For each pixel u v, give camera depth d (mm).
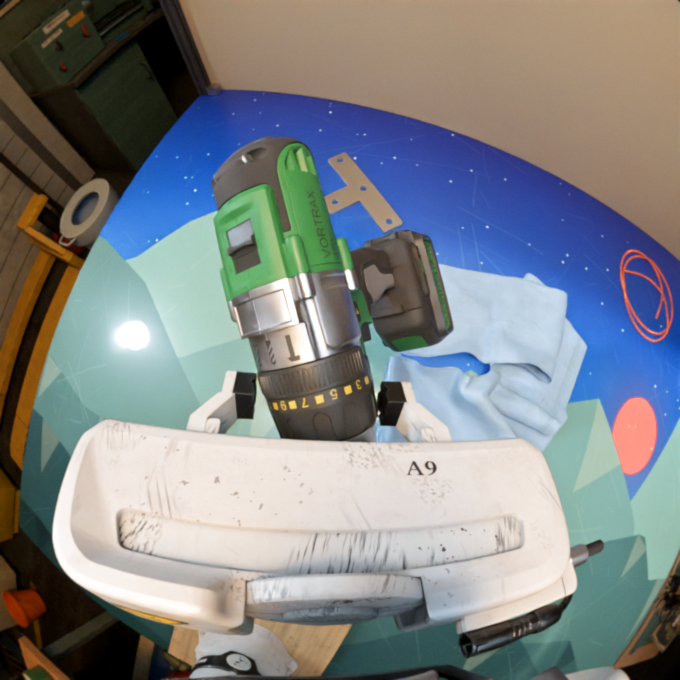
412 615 103
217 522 96
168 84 1752
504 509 112
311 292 146
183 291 578
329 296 156
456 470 126
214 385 542
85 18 605
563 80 372
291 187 148
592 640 389
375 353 543
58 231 1276
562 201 594
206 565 85
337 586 74
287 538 99
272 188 146
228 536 95
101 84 944
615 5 151
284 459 120
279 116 659
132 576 66
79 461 95
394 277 275
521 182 604
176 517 94
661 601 801
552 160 572
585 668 364
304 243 151
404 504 112
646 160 405
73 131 1190
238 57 575
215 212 609
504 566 92
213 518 97
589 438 497
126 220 621
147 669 839
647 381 509
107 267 600
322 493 112
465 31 374
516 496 117
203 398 539
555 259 566
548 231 579
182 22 449
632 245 570
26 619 788
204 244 596
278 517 102
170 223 611
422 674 59
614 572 429
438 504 113
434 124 638
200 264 587
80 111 995
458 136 631
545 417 478
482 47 394
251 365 547
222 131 658
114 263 600
